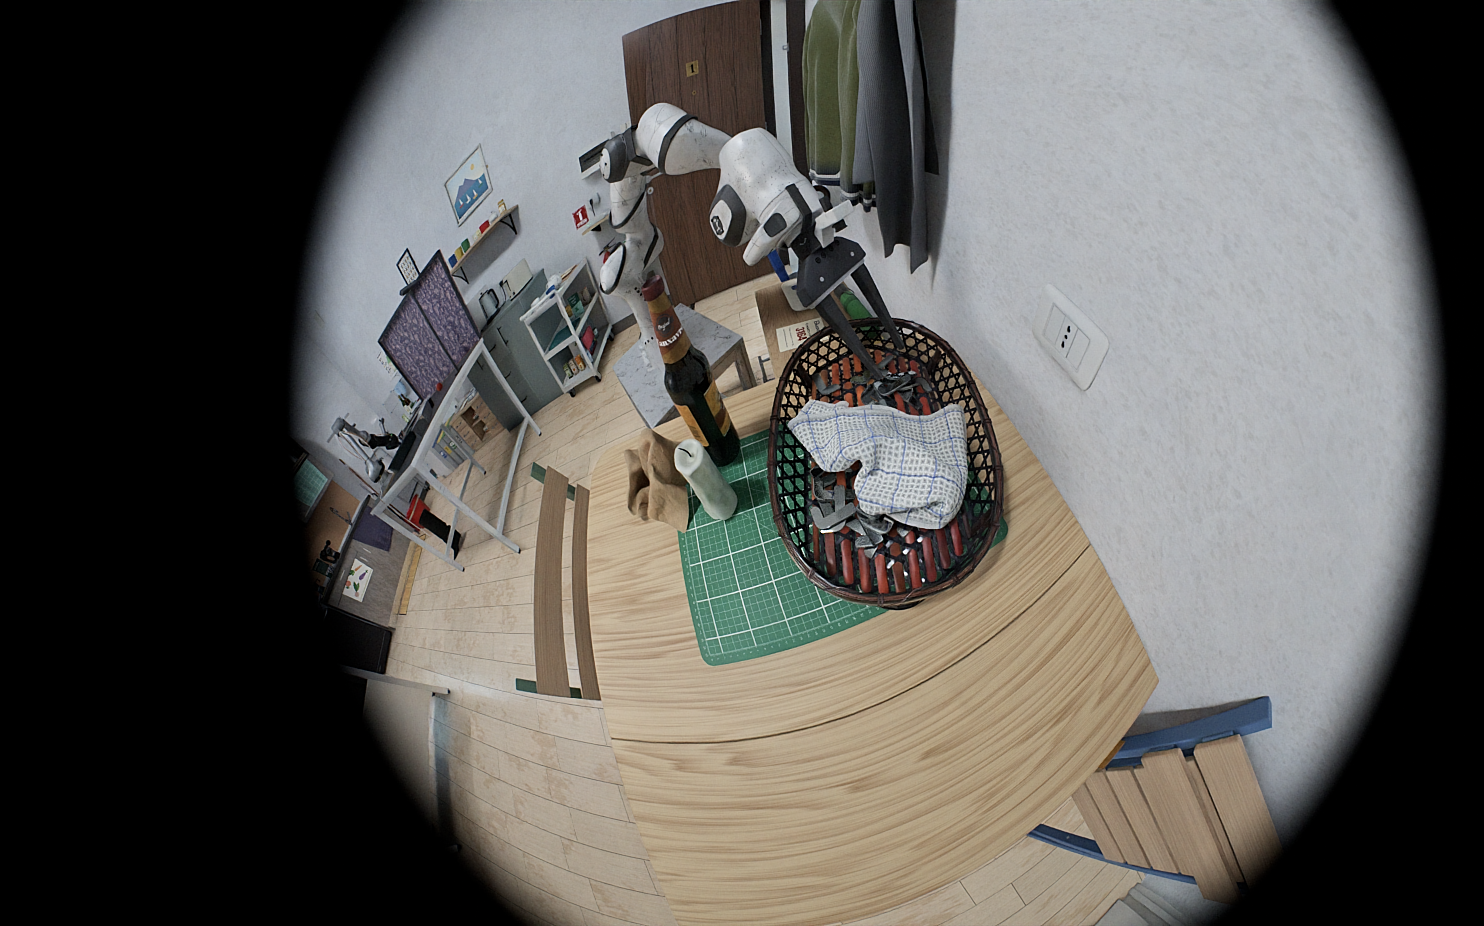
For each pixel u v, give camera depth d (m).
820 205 0.362
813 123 0.719
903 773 0.176
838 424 0.393
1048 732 0.178
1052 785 0.119
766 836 0.097
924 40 0.306
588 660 0.223
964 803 0.134
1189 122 0.071
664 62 0.835
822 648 0.287
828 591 0.249
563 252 1.275
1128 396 0.256
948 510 0.305
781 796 0.145
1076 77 0.153
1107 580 0.296
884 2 0.227
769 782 0.157
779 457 0.451
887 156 0.452
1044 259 0.329
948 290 0.565
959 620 0.304
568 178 0.979
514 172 0.583
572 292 1.510
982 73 0.262
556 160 0.820
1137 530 0.253
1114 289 0.241
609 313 1.848
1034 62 0.185
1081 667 0.226
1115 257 0.225
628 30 0.549
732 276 2.169
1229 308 0.104
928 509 0.321
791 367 0.435
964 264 0.494
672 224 1.648
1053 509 0.385
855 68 0.395
